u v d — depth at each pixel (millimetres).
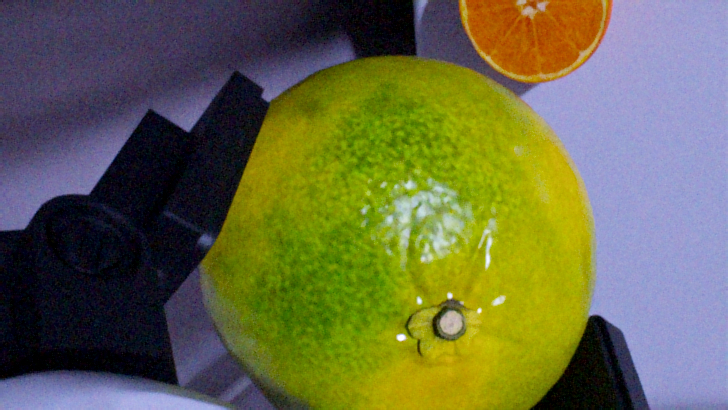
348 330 98
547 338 107
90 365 60
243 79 107
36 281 63
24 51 302
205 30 400
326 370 101
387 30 554
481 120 107
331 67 122
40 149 313
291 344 101
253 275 102
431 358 99
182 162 91
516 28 333
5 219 295
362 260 97
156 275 72
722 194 344
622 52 345
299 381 103
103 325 64
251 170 107
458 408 107
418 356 100
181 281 82
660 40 334
